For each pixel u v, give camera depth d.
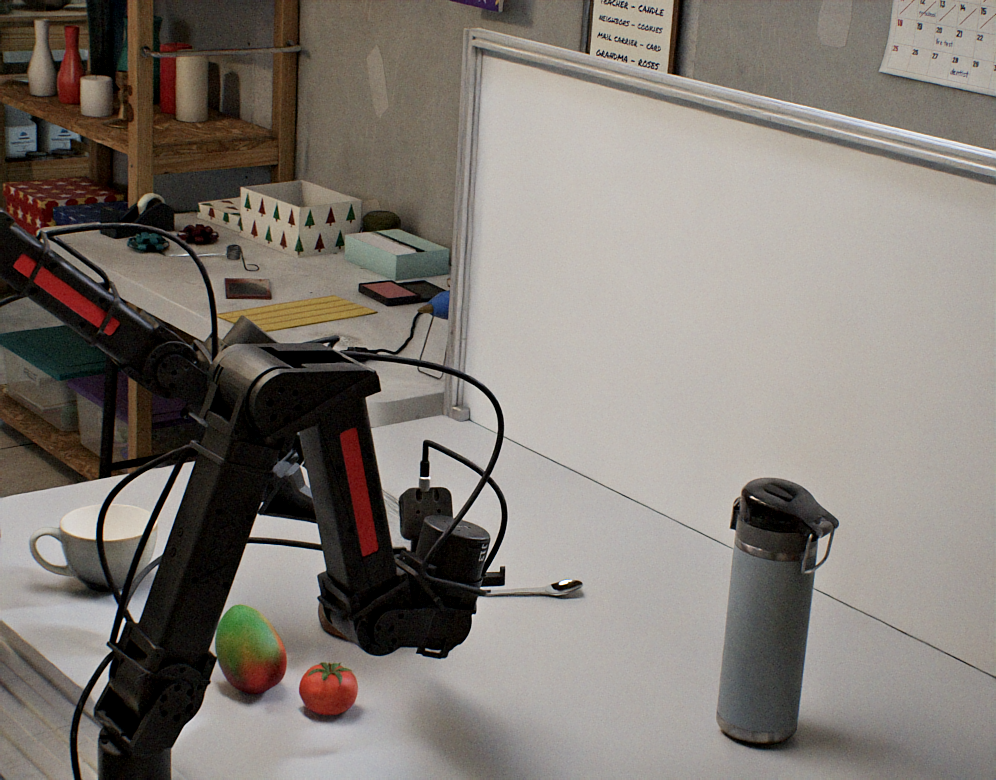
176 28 4.638
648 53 3.320
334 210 3.886
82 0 6.272
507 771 1.867
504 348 2.735
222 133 4.280
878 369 2.195
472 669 2.066
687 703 2.023
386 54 3.970
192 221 4.089
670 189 2.421
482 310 2.763
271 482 1.972
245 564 2.290
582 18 3.447
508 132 2.658
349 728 1.928
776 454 2.341
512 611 2.210
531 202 2.641
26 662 1.947
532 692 2.025
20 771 1.736
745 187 2.318
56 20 5.937
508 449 2.717
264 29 4.325
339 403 1.638
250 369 1.613
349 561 1.714
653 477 2.524
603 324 2.559
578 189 2.559
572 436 2.643
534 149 2.619
